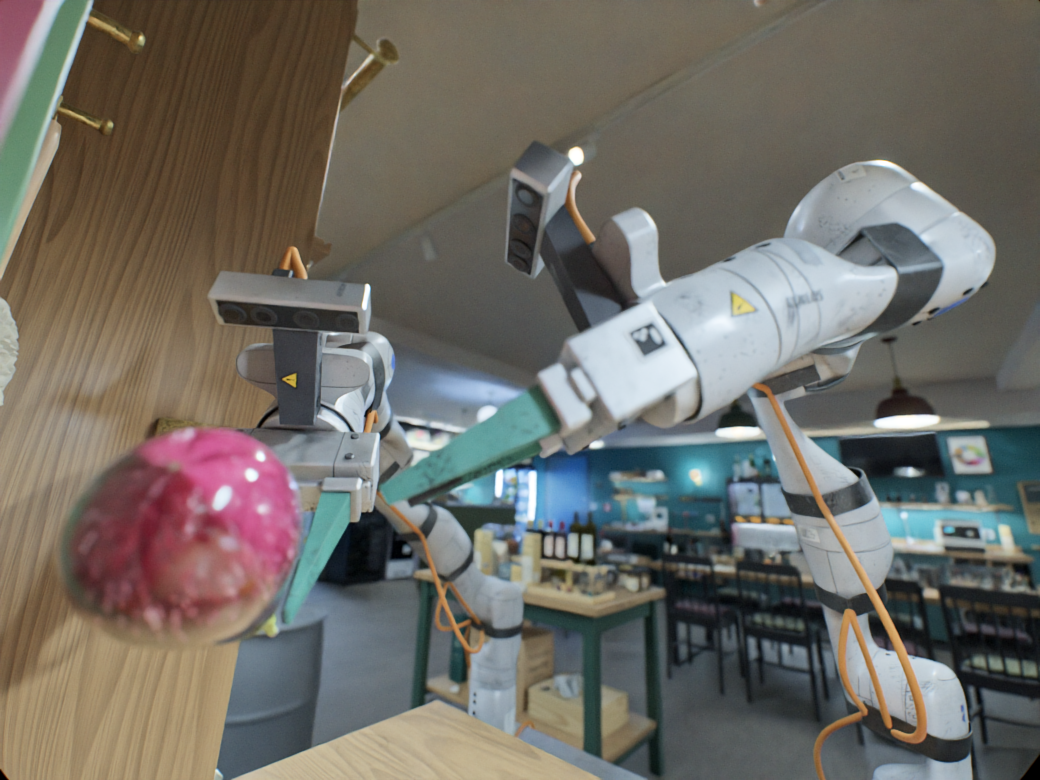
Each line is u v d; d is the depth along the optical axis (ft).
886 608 14.905
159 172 1.726
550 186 0.740
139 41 1.109
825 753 7.681
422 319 11.421
